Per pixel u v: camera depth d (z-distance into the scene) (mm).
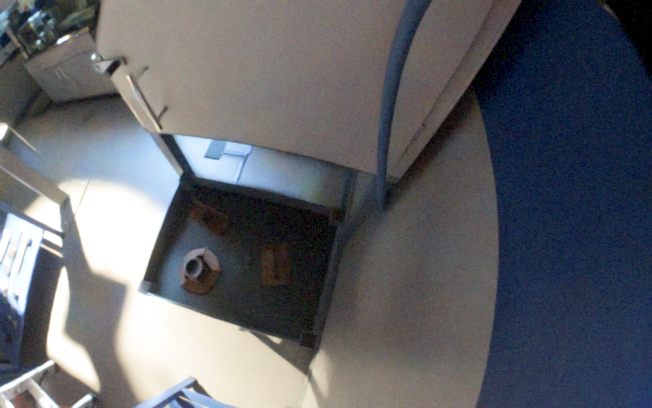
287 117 367
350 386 510
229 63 278
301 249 564
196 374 1151
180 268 542
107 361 1143
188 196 594
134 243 1309
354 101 299
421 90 241
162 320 1212
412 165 480
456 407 177
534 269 134
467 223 251
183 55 267
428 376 247
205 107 378
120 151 1469
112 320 1202
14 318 975
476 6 105
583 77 54
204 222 561
